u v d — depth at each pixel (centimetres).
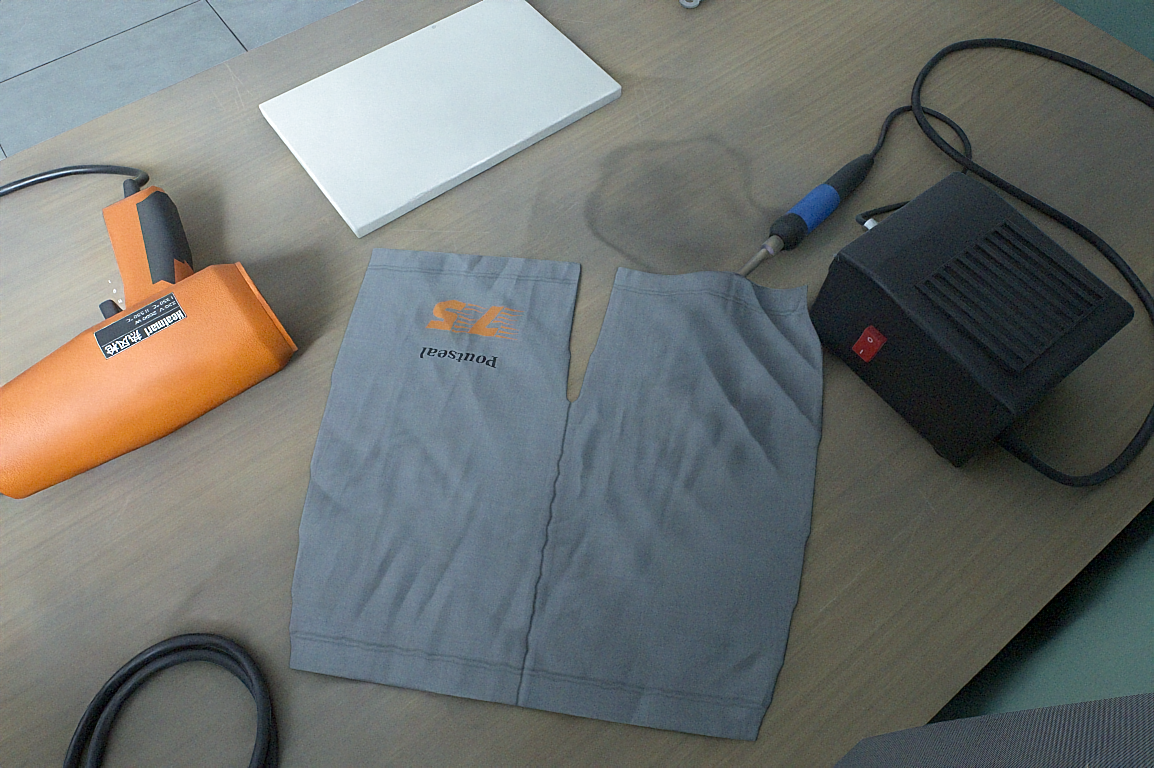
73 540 46.0
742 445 48.6
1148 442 48.9
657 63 66.2
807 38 67.7
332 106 62.1
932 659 42.6
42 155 61.2
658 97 64.2
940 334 42.2
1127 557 49.7
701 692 41.6
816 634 43.3
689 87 64.7
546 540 45.7
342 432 49.1
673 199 58.8
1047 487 47.5
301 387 51.0
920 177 59.8
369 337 52.6
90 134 62.3
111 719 40.9
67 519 46.7
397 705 41.6
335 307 54.1
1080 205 58.4
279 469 48.2
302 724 41.1
